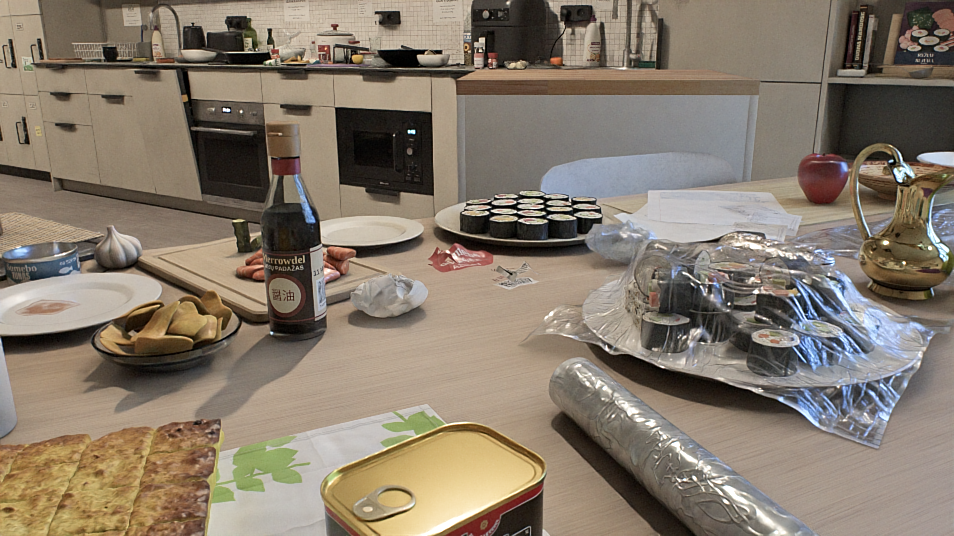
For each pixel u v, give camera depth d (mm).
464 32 3790
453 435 427
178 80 4296
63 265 862
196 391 606
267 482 479
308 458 506
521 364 654
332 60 4150
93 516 387
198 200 4576
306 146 3972
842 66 2817
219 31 4679
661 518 443
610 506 454
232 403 586
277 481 480
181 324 635
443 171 3538
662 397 592
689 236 1060
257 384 618
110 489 410
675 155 1462
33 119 5591
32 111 5572
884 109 2925
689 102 1911
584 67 3522
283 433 541
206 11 4978
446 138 3482
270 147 667
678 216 1173
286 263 681
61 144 5232
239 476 486
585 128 1952
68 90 5025
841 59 2771
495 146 1985
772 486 473
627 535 428
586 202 1132
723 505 393
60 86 5065
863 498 460
